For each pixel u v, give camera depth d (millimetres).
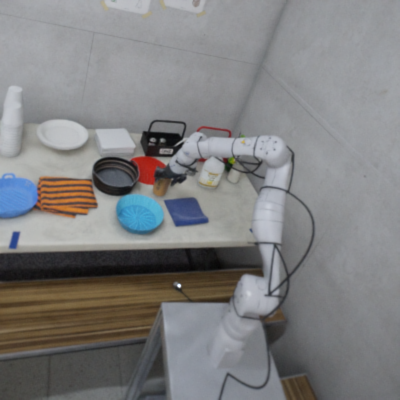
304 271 1637
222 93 2212
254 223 1048
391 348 1215
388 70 1349
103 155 1753
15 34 1709
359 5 1515
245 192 1852
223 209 1686
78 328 1334
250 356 1127
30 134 1735
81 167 1641
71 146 1632
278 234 1022
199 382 1019
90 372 1613
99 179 1509
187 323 1158
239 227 1613
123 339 1347
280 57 1998
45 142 1606
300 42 1851
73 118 2025
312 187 1651
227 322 1011
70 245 1285
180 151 1384
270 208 1043
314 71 1727
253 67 2174
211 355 1076
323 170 1599
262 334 1204
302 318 1615
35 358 1596
